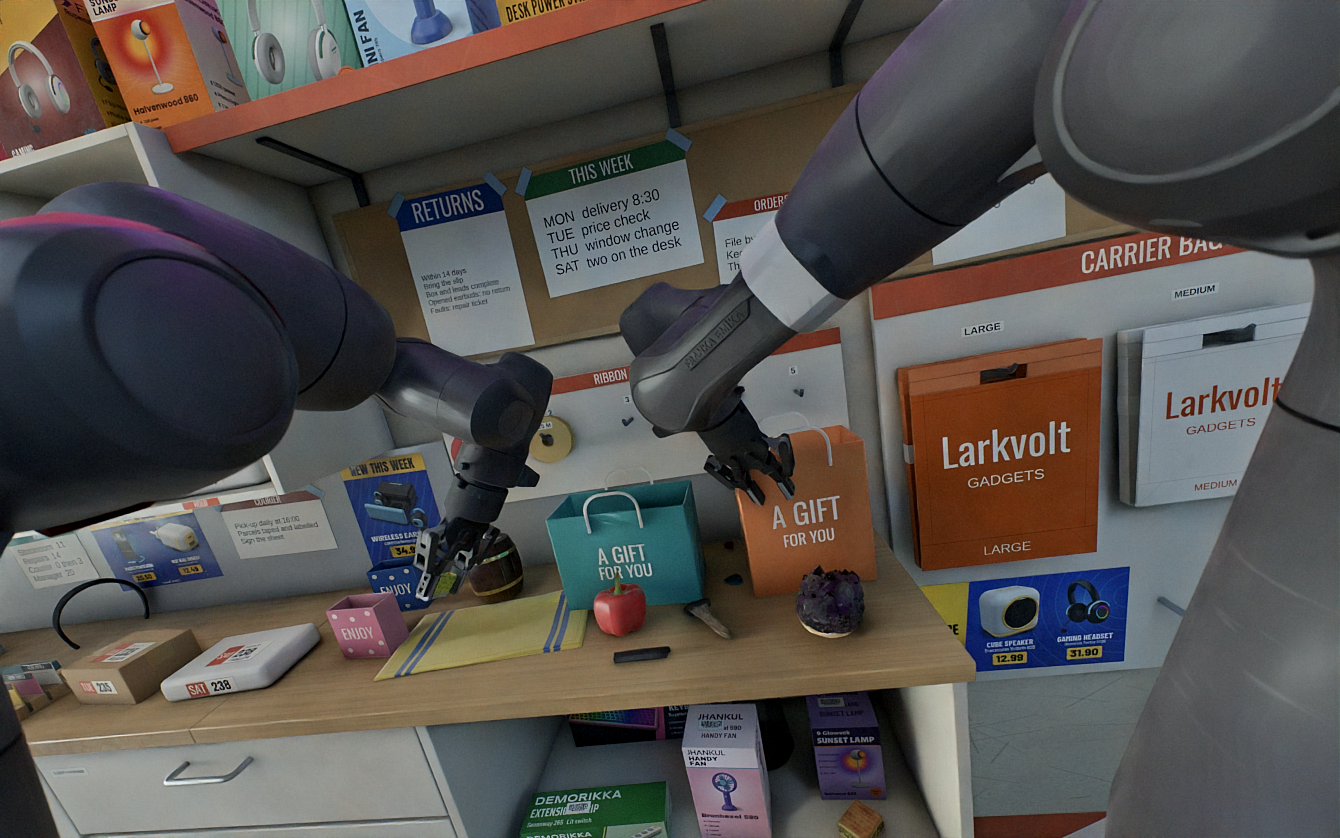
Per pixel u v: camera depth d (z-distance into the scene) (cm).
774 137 80.4
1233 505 21.8
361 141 77.3
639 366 46.2
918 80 24.7
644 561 79.9
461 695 69.2
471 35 60.6
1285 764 18.0
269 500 108.6
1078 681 102.2
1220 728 19.8
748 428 62.6
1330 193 13.5
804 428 70.9
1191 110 13.8
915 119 25.2
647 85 77.3
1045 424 81.3
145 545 115.4
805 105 78.8
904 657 60.4
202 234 24.5
